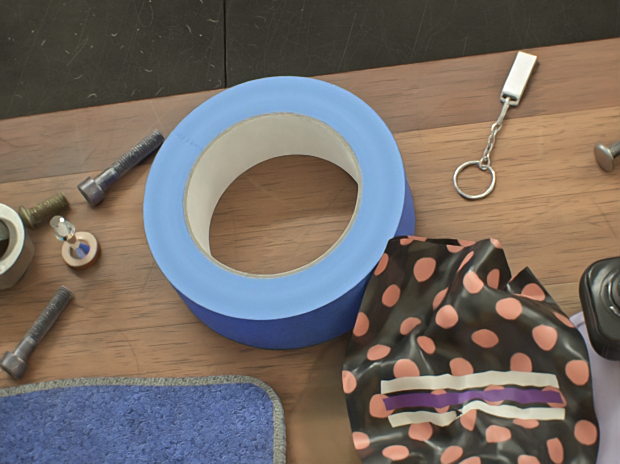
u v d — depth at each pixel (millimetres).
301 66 1644
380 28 1646
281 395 579
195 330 599
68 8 1749
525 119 613
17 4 1768
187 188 586
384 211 564
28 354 602
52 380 602
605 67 617
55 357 606
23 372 599
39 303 619
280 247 609
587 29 1592
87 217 634
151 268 616
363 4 1665
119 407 586
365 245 559
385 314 566
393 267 561
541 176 599
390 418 558
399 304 569
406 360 551
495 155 608
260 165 628
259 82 602
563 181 596
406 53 1624
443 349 560
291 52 1655
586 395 533
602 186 592
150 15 1719
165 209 584
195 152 593
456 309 549
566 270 579
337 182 617
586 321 545
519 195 598
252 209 619
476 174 606
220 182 618
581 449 540
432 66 634
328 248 604
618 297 533
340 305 559
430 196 605
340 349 583
